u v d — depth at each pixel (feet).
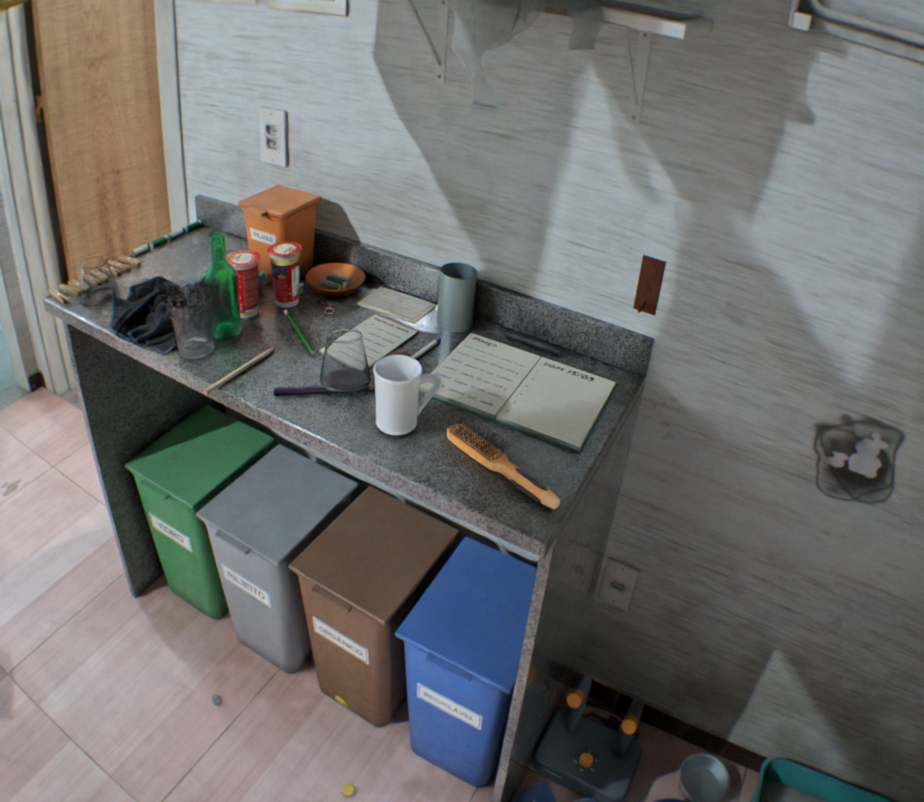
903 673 4.263
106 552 6.700
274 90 4.882
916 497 3.768
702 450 4.403
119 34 7.661
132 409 5.661
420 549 5.198
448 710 4.756
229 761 5.121
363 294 4.927
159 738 5.187
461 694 4.577
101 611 6.113
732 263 3.817
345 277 4.976
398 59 4.304
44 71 6.938
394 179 4.709
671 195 3.834
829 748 4.847
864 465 3.870
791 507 4.236
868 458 3.840
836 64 3.096
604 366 4.398
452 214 4.603
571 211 4.182
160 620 6.132
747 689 5.016
